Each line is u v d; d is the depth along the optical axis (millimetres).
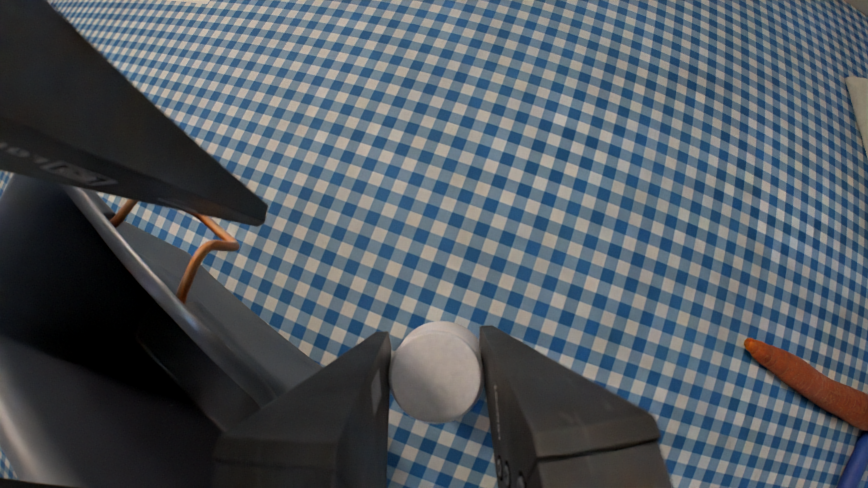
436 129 275
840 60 268
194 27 321
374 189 269
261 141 284
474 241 256
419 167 270
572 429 67
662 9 288
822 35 275
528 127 271
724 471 209
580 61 280
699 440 217
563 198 258
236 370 112
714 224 246
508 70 282
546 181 261
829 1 285
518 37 288
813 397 198
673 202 252
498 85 280
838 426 203
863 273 225
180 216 277
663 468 61
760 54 273
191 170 78
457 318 247
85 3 362
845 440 199
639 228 250
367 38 298
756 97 265
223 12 321
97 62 52
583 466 63
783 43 275
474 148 270
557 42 285
